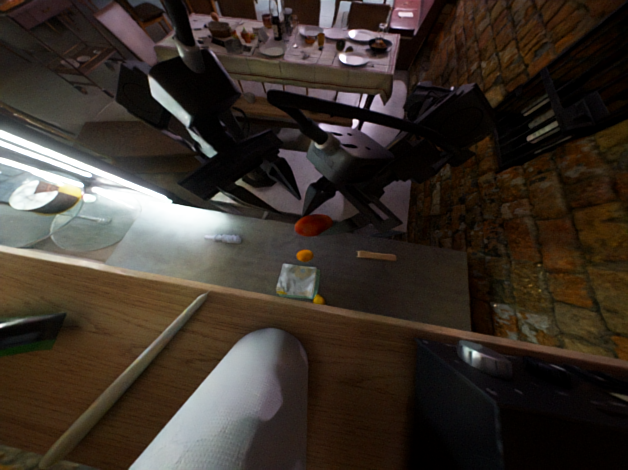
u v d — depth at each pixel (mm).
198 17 1555
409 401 181
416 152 123
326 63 1317
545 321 469
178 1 61
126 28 1548
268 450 82
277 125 1789
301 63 1306
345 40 1369
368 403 180
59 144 550
